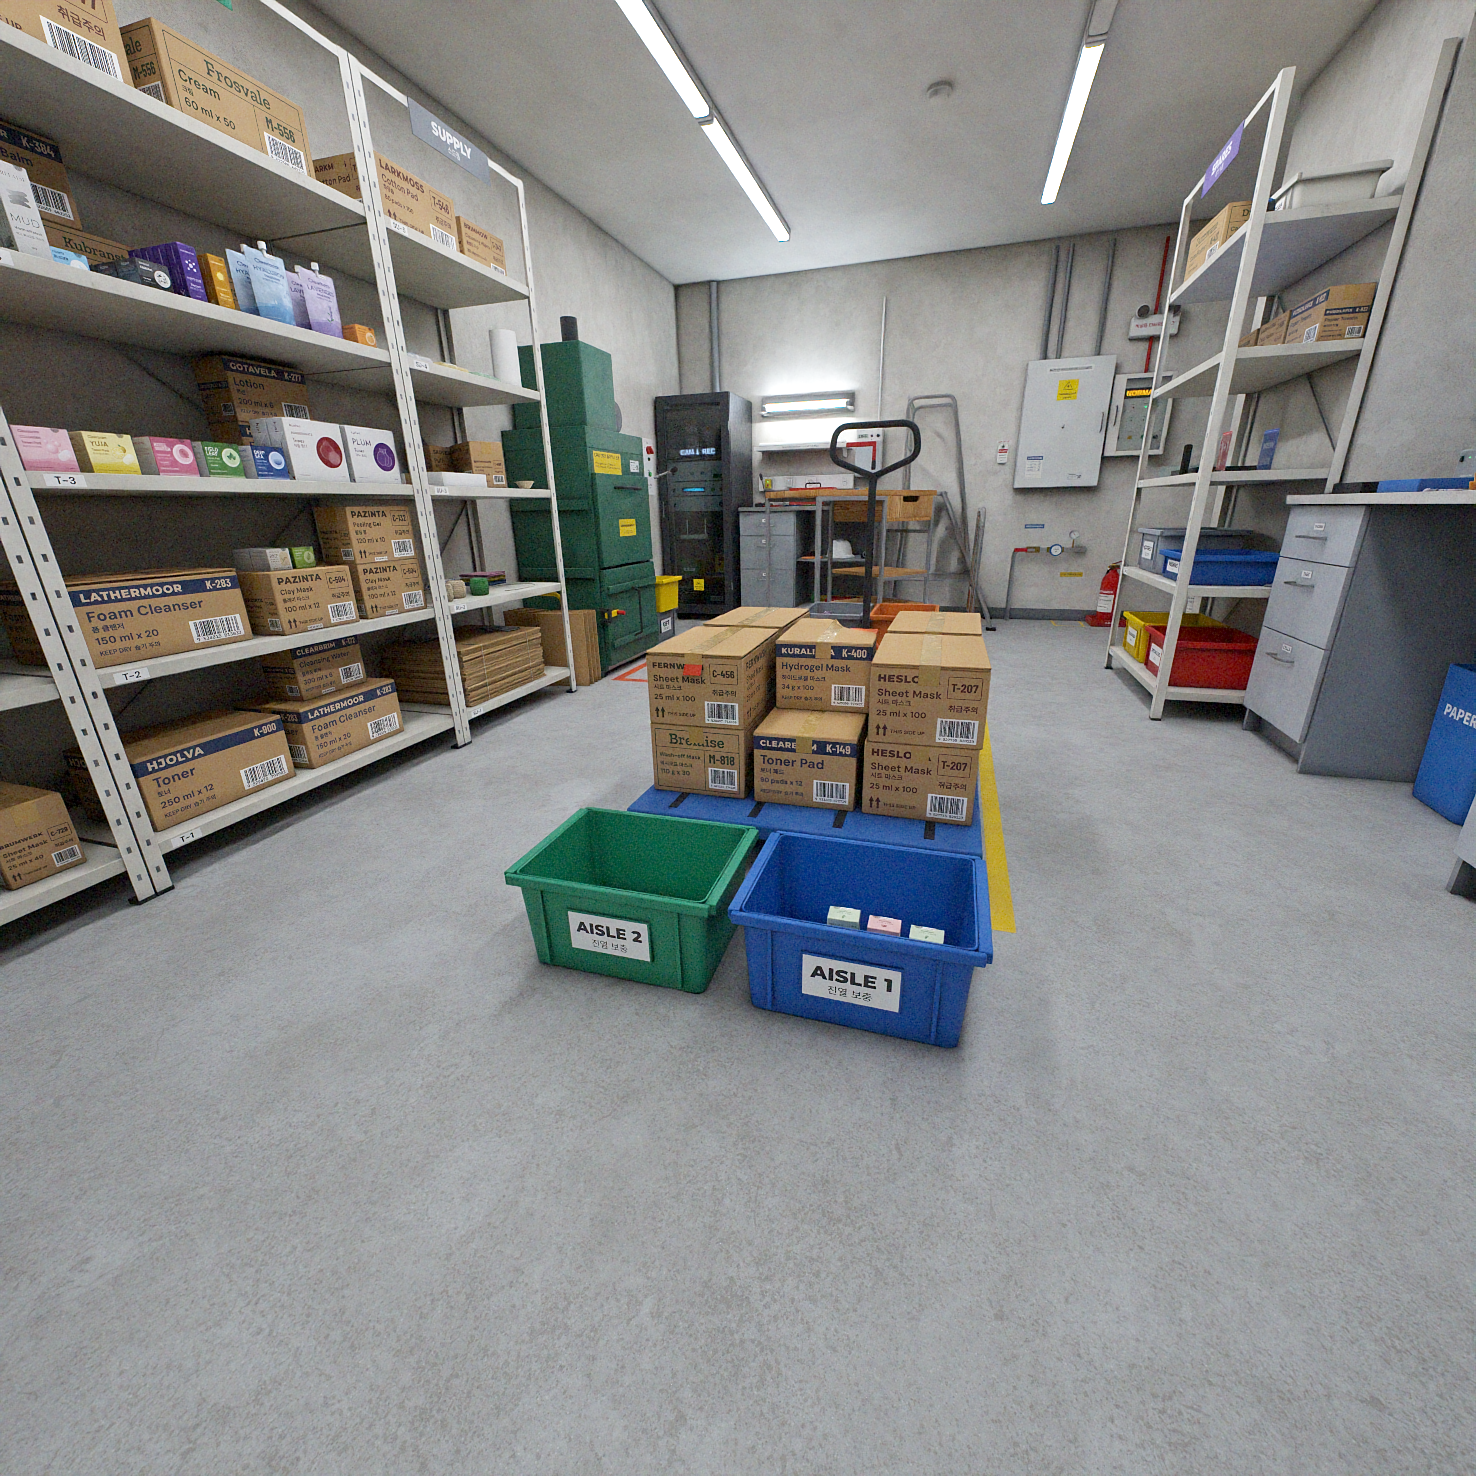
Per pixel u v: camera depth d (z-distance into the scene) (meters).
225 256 2.091
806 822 1.630
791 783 1.703
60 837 1.477
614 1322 0.751
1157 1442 0.647
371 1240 0.840
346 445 2.050
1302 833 1.816
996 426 4.880
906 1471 0.631
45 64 1.312
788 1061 1.100
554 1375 0.706
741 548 5.240
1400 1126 0.967
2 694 1.321
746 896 1.185
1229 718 2.782
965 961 1.025
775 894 1.367
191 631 1.705
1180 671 2.765
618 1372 0.707
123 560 1.901
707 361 5.347
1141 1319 0.744
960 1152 0.940
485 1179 0.915
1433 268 2.081
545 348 3.275
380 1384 0.701
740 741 1.710
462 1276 0.799
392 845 1.845
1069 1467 0.631
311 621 1.977
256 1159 0.949
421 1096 1.047
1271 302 2.970
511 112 2.923
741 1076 1.073
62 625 1.398
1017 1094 1.031
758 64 2.638
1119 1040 1.130
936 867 1.320
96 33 1.415
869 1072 1.076
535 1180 0.912
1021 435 4.727
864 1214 0.860
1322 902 1.505
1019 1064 1.086
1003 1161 0.926
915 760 1.582
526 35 2.453
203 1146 0.971
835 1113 1.004
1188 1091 1.030
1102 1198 0.874
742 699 1.671
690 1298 0.772
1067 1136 0.961
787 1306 0.763
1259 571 2.567
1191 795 2.063
